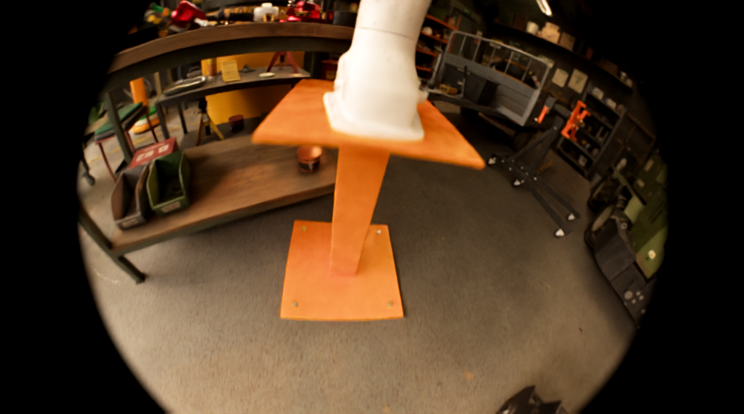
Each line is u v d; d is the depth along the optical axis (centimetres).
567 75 277.3
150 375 26.5
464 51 405.1
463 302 78.8
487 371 56.2
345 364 54.7
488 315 75.1
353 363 55.5
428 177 143.3
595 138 254.3
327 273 77.2
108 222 55.3
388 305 71.3
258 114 142.6
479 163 29.7
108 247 32.2
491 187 154.3
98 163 76.9
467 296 81.2
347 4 214.4
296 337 57.9
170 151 60.0
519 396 40.5
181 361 36.9
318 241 87.0
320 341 58.9
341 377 51.2
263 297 64.9
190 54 26.7
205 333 48.0
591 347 58.3
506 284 88.5
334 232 57.3
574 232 137.8
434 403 47.2
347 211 51.8
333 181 82.7
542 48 297.9
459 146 31.6
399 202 117.9
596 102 243.0
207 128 100.4
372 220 104.0
